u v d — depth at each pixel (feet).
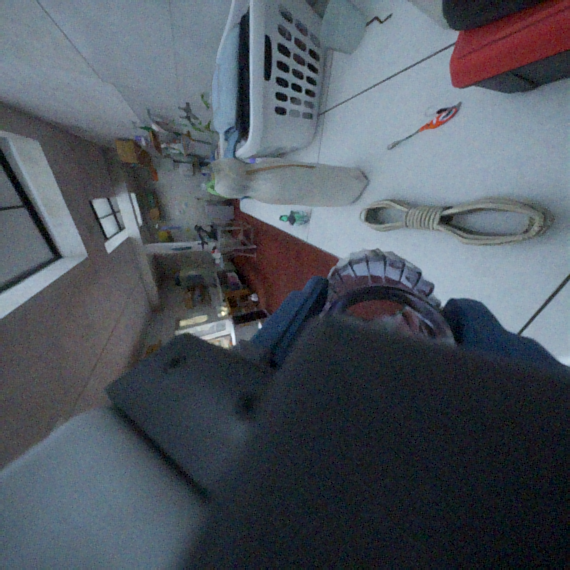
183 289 20.061
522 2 0.402
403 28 1.010
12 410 4.198
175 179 15.870
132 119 5.647
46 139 6.490
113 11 1.776
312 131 1.746
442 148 0.927
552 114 0.643
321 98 1.645
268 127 1.519
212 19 1.790
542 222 0.592
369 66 1.211
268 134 1.562
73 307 6.618
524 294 0.751
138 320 12.698
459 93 0.845
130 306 11.683
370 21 1.154
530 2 0.399
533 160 0.690
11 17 1.948
